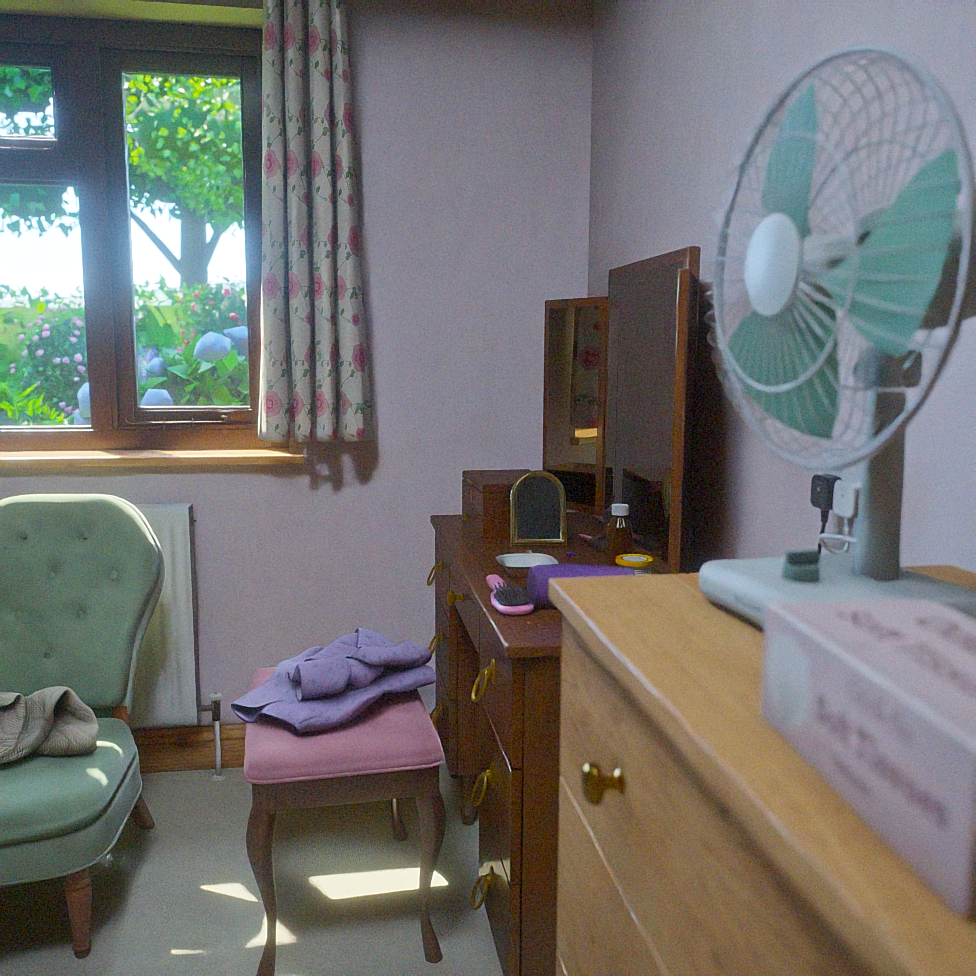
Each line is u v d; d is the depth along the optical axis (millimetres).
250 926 1864
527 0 2429
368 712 1802
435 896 1971
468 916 1902
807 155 694
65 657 2086
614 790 775
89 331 2505
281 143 2231
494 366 2552
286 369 2328
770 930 494
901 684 439
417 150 2436
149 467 2437
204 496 2472
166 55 2458
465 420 2560
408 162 2437
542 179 2501
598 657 816
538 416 2593
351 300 2301
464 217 2481
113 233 2493
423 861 1736
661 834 662
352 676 1744
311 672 1718
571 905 929
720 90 1666
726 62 1639
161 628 2390
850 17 1245
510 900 1440
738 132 1596
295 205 2228
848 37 1251
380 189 2435
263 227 2273
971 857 374
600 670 810
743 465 1599
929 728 402
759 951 508
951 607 720
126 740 1976
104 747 1909
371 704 1841
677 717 594
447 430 2556
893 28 1151
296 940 1821
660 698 626
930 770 400
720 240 824
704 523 1774
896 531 786
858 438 1245
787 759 530
